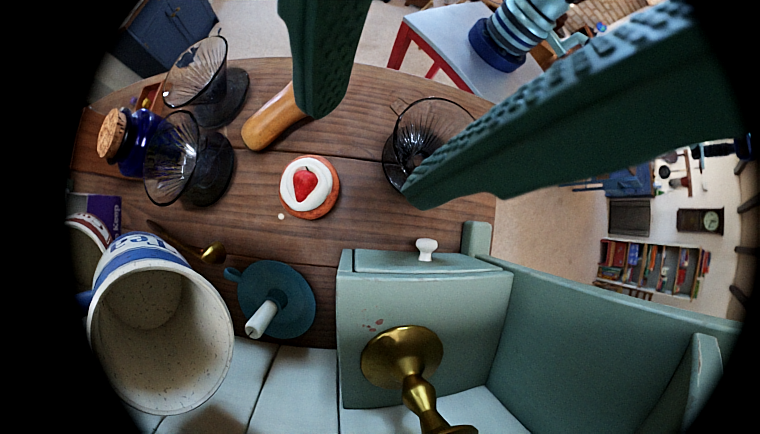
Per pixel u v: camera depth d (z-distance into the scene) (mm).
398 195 285
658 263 1326
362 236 270
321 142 250
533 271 189
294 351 223
